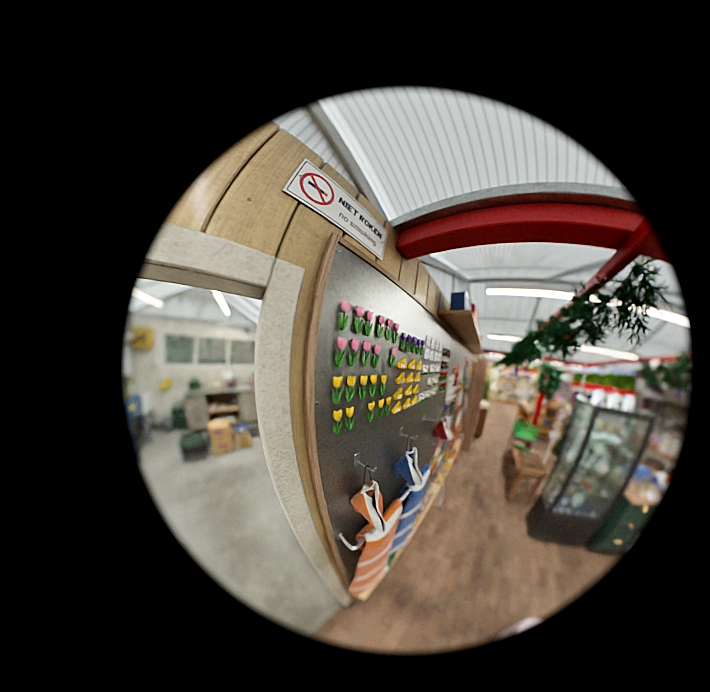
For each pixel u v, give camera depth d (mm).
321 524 291
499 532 1054
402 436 622
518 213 206
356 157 194
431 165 199
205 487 698
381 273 364
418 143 149
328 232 223
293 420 242
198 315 1429
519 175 149
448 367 1106
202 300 1433
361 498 331
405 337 503
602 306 232
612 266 151
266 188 95
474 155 147
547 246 411
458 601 419
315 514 277
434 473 1453
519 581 458
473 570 679
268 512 914
